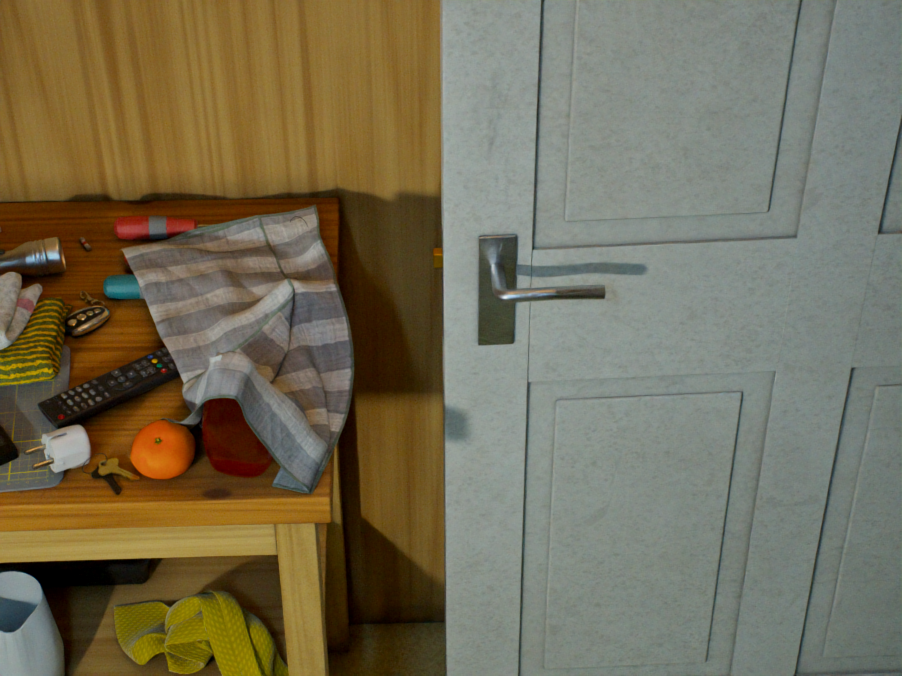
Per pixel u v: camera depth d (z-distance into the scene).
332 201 2.389
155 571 2.628
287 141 2.340
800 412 2.237
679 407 2.222
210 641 2.436
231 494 1.984
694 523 2.360
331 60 2.262
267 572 2.624
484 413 2.207
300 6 2.211
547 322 2.117
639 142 1.959
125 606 2.577
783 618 2.491
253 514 1.991
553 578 2.415
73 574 2.583
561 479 2.293
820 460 2.294
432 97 2.301
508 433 2.232
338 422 2.067
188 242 2.314
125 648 2.511
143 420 2.074
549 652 2.515
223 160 2.357
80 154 2.346
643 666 2.552
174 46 2.244
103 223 2.355
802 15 1.874
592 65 1.892
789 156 1.989
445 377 2.165
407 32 2.238
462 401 2.192
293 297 2.140
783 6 1.861
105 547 2.048
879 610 2.493
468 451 2.248
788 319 2.136
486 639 2.486
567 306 2.103
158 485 1.995
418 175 2.379
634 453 2.270
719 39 1.881
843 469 2.315
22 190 2.382
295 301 2.147
